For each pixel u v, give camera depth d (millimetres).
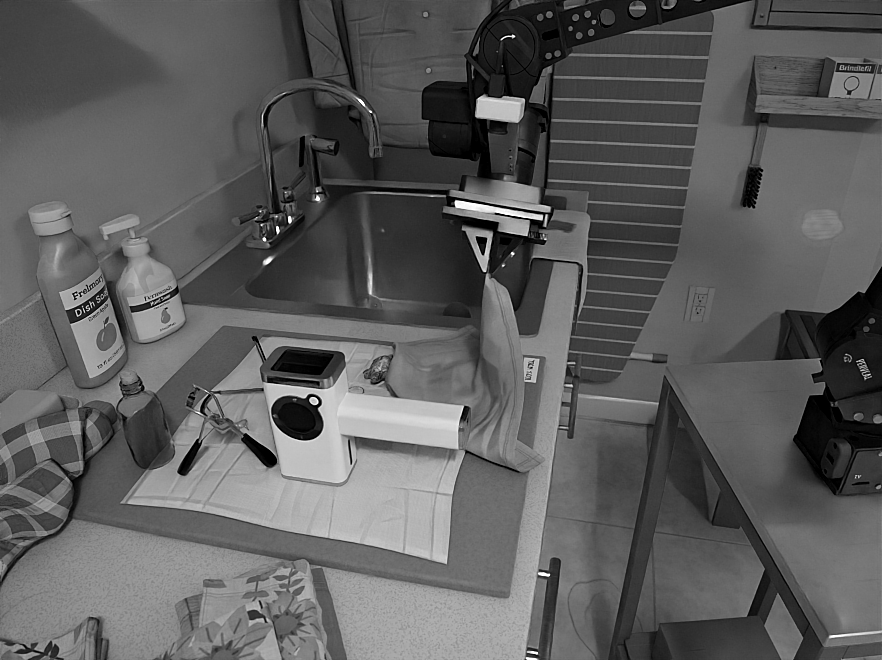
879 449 648
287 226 1145
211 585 481
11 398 663
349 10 1161
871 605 561
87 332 723
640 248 1733
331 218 1273
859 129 1524
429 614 483
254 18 1172
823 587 581
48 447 582
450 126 649
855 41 1434
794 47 1473
